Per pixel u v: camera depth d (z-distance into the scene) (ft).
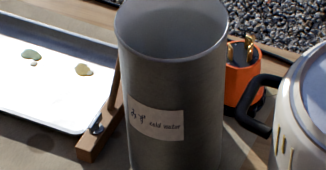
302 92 2.007
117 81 2.838
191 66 2.219
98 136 2.791
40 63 3.155
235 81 2.812
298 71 2.061
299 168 1.969
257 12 6.871
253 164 2.773
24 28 3.284
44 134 2.903
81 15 3.351
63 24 3.315
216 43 2.219
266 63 3.114
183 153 2.526
